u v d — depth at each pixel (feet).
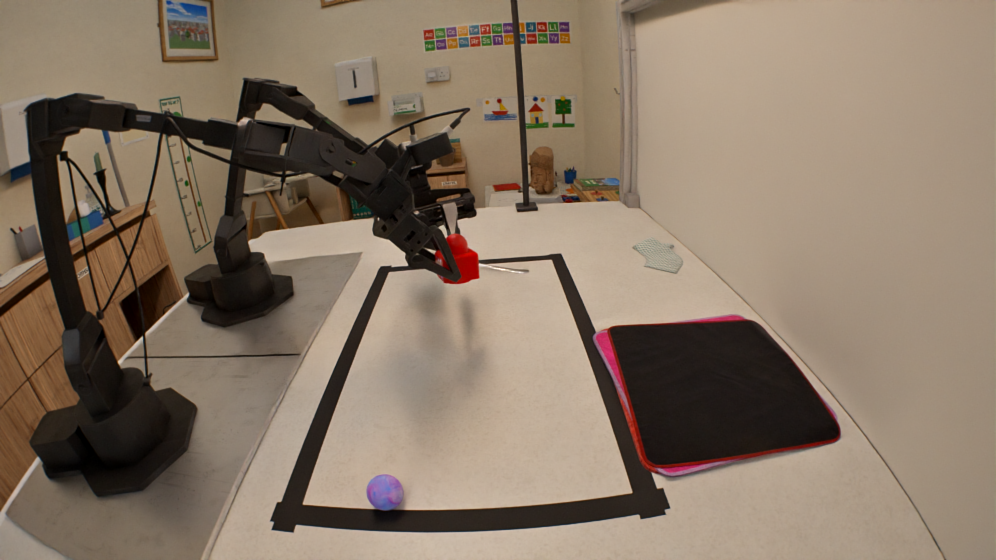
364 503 1.233
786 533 0.907
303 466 1.374
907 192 0.874
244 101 1.889
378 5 6.807
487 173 8.490
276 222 8.967
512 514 1.170
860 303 1.193
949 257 0.710
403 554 1.062
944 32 0.475
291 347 2.036
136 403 1.272
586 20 6.455
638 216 3.549
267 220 8.939
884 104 0.885
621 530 1.069
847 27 0.932
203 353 2.026
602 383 1.675
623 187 3.821
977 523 0.427
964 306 0.650
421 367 1.880
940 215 0.731
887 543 0.709
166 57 5.076
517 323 2.148
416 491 1.274
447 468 1.356
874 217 1.070
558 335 2.019
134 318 4.751
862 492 0.918
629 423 1.438
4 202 2.437
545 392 1.664
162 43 4.889
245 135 1.220
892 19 0.685
